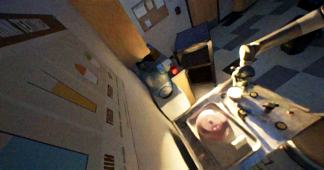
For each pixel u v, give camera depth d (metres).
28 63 0.204
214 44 2.954
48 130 0.164
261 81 1.761
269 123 0.682
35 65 0.214
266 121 0.688
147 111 0.750
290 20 2.270
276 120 0.676
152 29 2.789
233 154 0.666
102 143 0.237
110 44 0.956
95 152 0.209
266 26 2.480
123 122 0.371
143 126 0.511
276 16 2.534
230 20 3.342
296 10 2.367
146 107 0.797
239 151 0.662
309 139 0.992
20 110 0.150
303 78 1.522
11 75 0.167
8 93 0.150
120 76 0.711
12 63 0.179
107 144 0.248
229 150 0.687
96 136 0.235
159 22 2.762
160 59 1.987
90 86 0.335
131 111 0.499
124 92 0.576
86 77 0.347
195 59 1.882
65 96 0.230
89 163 0.186
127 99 0.553
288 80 1.592
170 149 0.658
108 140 0.258
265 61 1.949
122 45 1.000
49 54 0.267
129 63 1.122
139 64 2.281
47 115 0.176
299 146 0.993
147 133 0.500
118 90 0.519
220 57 2.536
